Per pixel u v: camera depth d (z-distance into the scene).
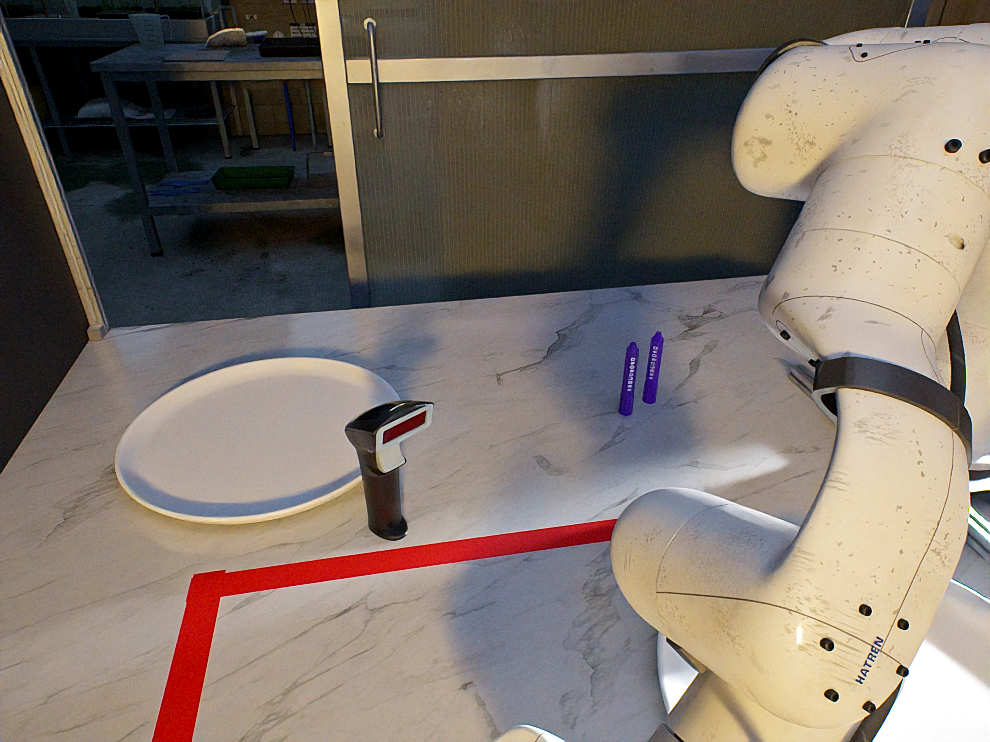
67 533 0.698
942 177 0.321
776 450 0.812
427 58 1.396
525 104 1.527
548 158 1.597
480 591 0.632
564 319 1.105
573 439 0.830
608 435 0.837
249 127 5.471
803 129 0.374
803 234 0.348
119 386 0.933
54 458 0.801
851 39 0.452
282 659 0.573
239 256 3.312
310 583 0.640
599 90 1.501
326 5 1.320
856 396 0.277
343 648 0.581
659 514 0.344
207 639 0.590
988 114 0.325
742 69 1.517
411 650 0.579
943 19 1.597
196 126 5.405
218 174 3.499
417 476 0.771
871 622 0.257
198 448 0.798
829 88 0.365
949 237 0.321
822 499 0.263
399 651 0.578
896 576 0.260
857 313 0.309
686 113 1.600
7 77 0.874
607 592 0.631
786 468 0.784
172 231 3.604
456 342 1.039
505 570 0.653
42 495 0.747
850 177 0.341
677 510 0.339
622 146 1.613
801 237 0.348
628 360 0.833
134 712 0.535
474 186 1.600
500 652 0.577
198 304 2.857
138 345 1.030
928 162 0.324
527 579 0.644
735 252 1.810
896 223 0.320
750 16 1.517
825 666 0.254
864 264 0.319
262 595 0.629
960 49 0.339
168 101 5.287
